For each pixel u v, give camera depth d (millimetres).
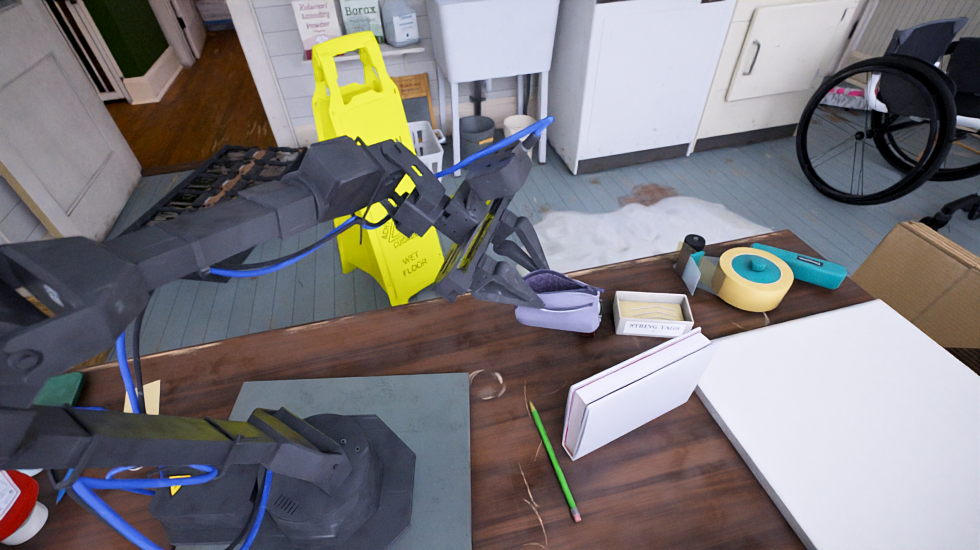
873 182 2343
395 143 434
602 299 809
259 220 324
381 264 1635
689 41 2115
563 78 2370
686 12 2023
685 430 623
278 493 492
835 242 2015
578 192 2397
